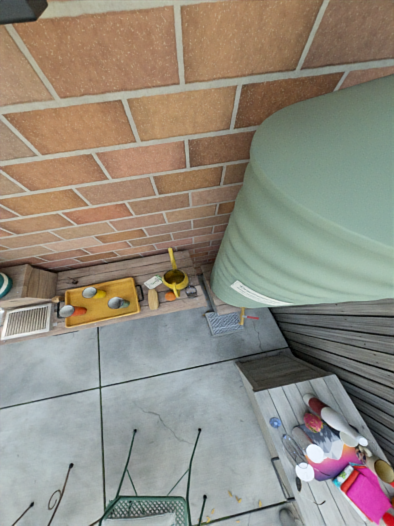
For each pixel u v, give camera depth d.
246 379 1.029
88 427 1.212
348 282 0.235
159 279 0.878
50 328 0.773
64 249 0.731
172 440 1.163
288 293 0.383
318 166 0.168
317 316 0.986
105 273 0.912
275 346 1.412
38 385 1.345
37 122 0.292
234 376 1.324
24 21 0.122
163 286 0.863
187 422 1.205
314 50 0.270
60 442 1.180
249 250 0.341
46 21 0.201
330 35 0.257
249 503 1.018
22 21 0.121
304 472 0.640
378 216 0.144
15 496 1.068
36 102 0.268
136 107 0.298
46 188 0.422
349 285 0.240
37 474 1.110
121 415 1.237
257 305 0.738
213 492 1.044
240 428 1.179
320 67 0.293
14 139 0.310
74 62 0.236
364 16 0.245
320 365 1.106
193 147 0.390
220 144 0.396
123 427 1.205
